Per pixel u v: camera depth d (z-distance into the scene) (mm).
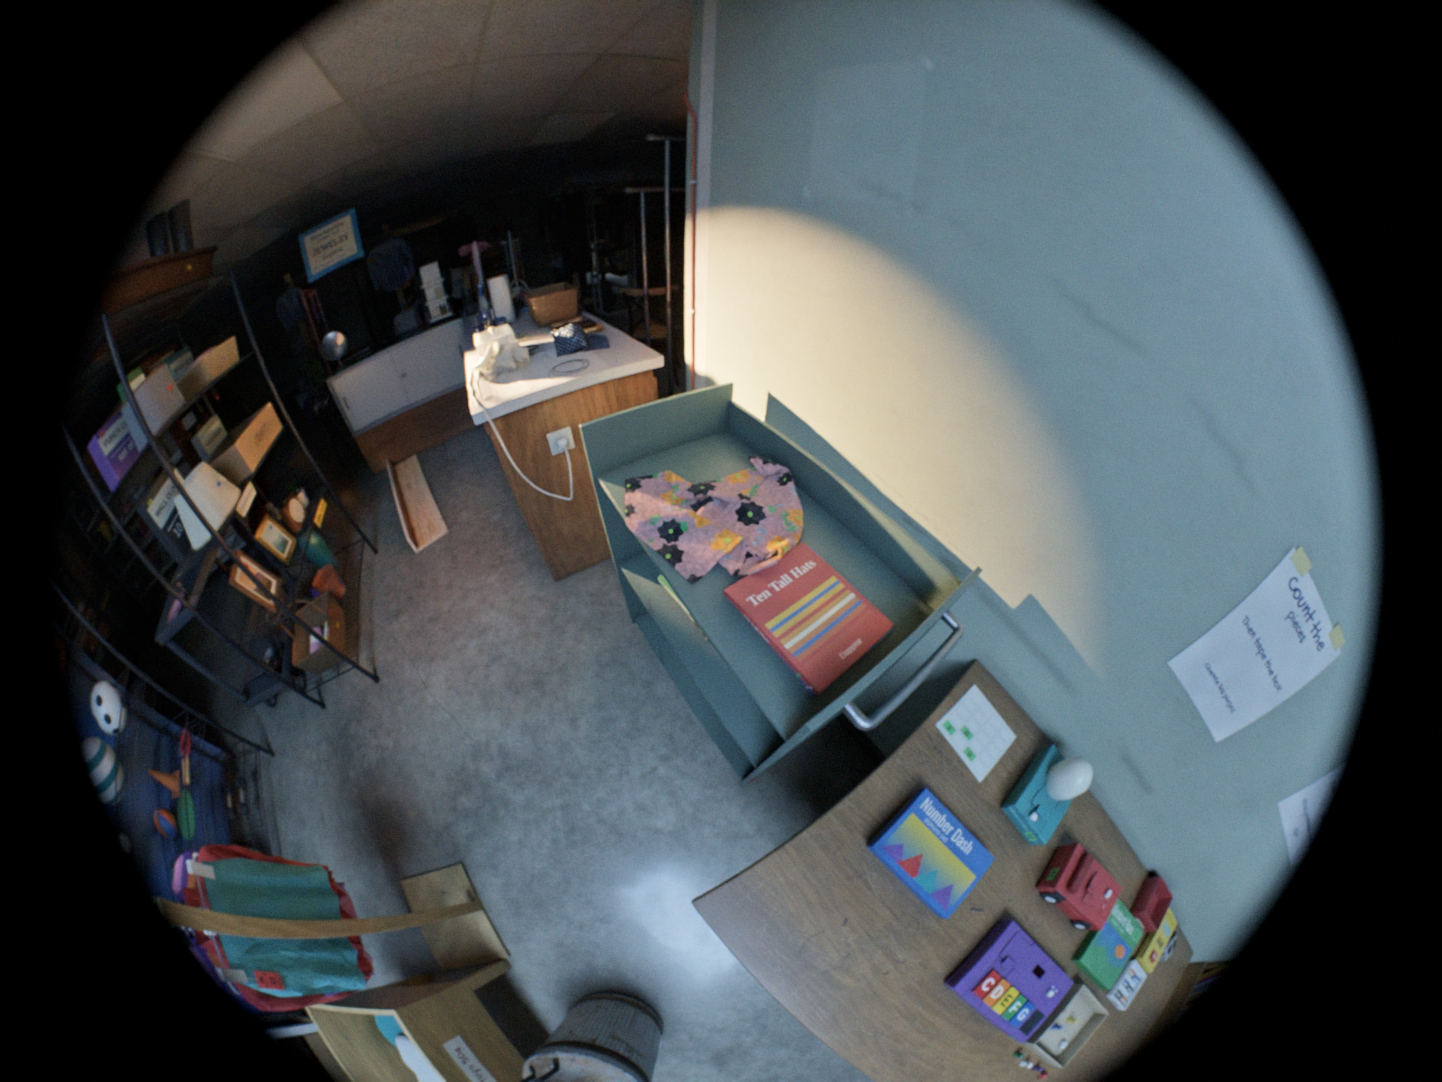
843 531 754
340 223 1010
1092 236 188
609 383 1162
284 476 2302
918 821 412
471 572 1655
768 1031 466
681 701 1314
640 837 973
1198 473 191
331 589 1234
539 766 1103
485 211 4477
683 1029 475
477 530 1845
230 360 484
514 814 969
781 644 559
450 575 1634
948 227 348
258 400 3448
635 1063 248
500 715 1212
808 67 281
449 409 2347
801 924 346
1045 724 509
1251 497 118
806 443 860
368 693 1158
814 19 177
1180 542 236
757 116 436
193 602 444
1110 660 369
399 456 2285
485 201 4318
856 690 393
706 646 939
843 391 694
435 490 2073
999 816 421
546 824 965
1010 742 510
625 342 1274
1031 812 378
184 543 388
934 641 739
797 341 730
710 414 924
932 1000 206
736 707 834
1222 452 149
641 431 842
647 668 1397
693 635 959
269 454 2703
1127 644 337
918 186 338
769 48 281
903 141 298
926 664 466
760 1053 393
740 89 403
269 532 831
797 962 300
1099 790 383
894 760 518
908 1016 193
